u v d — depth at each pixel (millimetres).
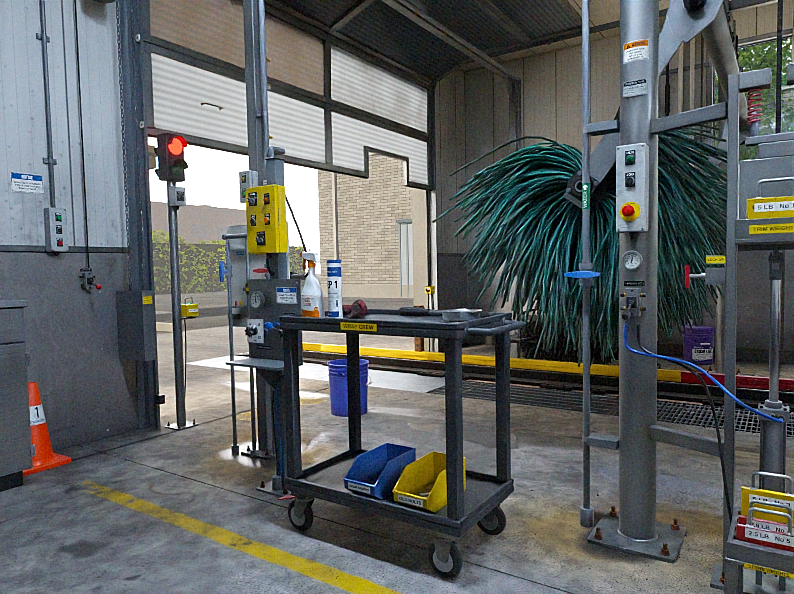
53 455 3185
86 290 3534
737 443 3278
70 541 2245
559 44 6762
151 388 3841
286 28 4819
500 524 2189
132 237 3772
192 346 8038
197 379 5567
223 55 4300
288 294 2624
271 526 2340
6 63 3154
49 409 3366
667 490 2624
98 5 3570
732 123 1797
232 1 4347
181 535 2277
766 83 1741
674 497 2545
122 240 3722
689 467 2912
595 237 3016
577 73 6799
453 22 5557
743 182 1798
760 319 5917
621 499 2173
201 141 4126
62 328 3420
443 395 4654
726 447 1858
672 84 6244
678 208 2527
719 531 2216
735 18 5886
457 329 1811
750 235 1584
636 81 2036
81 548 2186
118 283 3704
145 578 1962
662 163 2760
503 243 2935
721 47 2945
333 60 5327
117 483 2855
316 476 2338
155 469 3046
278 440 2726
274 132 4743
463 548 2125
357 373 2576
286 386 2251
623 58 2072
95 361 3587
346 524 2344
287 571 1988
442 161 7170
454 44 5092
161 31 3871
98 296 3597
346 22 5134
